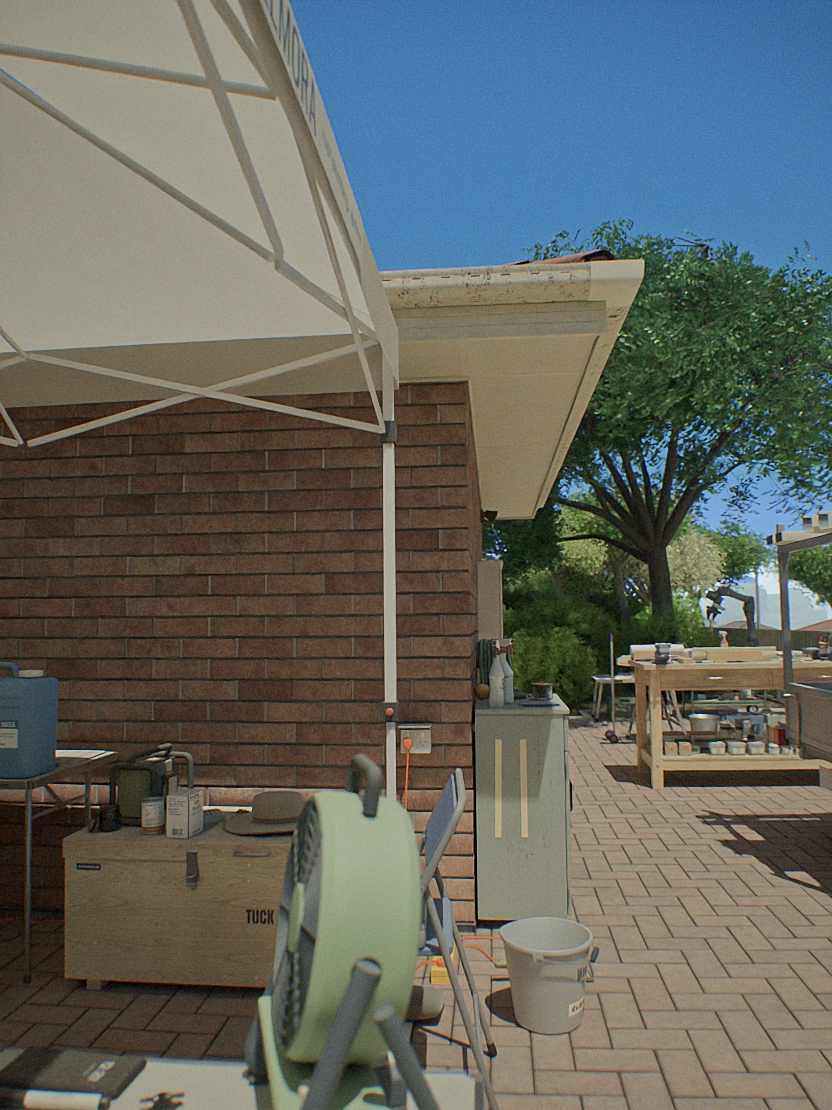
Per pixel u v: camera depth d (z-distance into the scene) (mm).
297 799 2759
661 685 5615
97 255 2200
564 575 23354
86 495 3350
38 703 2637
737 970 2645
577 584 25556
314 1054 683
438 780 3108
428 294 2674
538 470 5327
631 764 6502
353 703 3167
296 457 3278
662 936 2959
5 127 1887
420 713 3137
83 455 3365
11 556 3354
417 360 3036
